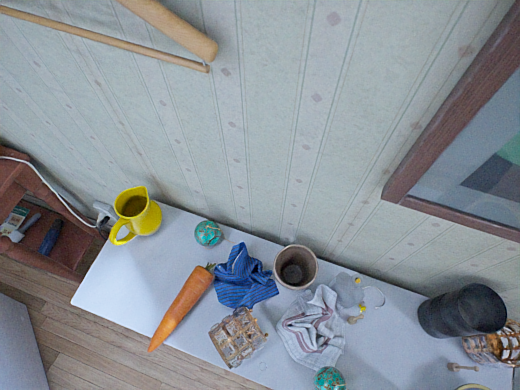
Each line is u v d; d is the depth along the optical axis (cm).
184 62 41.2
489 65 29.1
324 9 32.6
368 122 43.5
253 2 34.6
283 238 93.7
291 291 88.8
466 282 75.8
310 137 50.4
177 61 41.4
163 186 91.8
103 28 45.9
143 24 42.6
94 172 102.9
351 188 58.7
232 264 87.8
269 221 86.2
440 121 36.2
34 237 160.6
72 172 111.5
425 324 82.3
